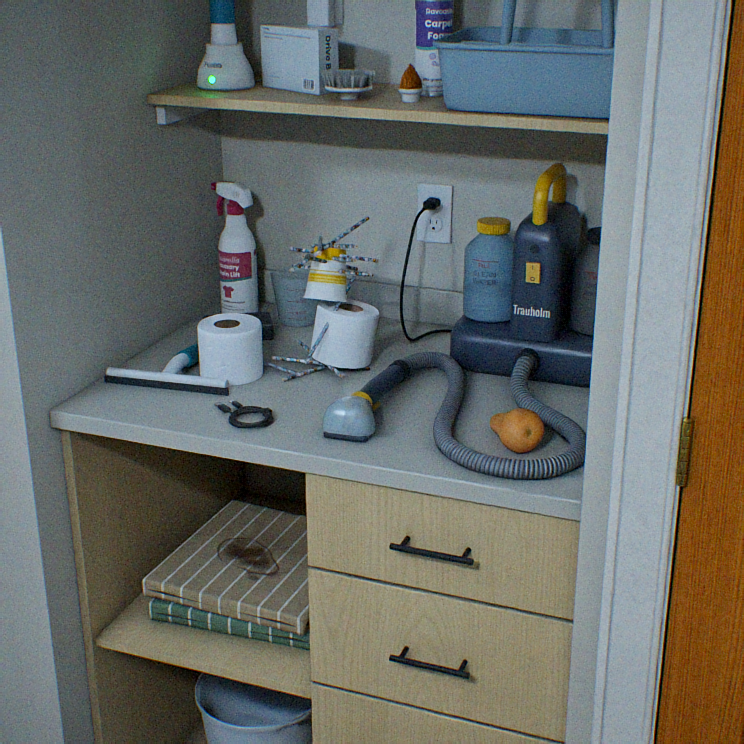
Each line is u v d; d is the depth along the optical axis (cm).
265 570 222.4
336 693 195.7
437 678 186.9
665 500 153.6
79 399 200.2
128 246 212.4
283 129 233.3
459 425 190.0
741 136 135.5
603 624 162.5
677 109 135.7
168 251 225.6
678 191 139.0
